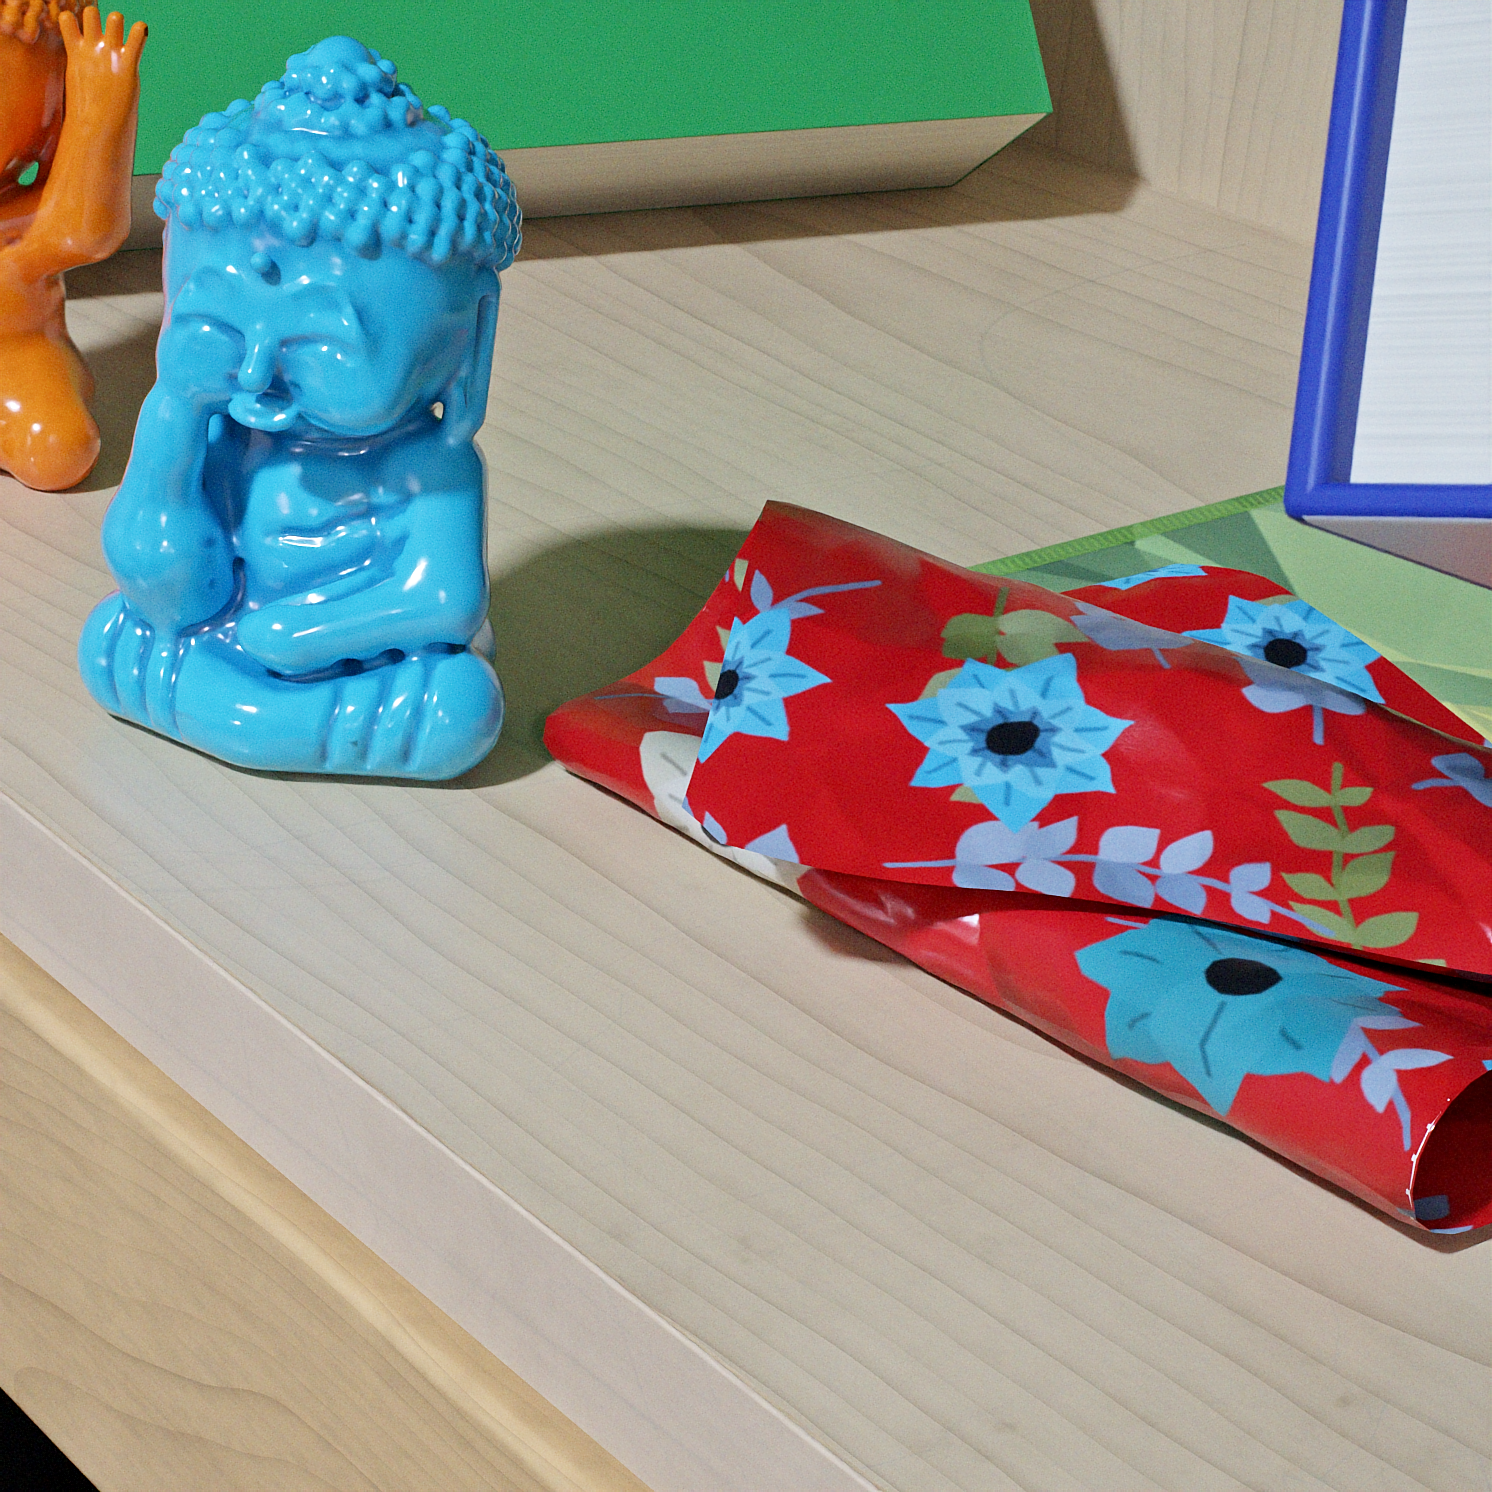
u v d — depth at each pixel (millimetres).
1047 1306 311
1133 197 639
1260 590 432
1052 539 481
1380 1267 320
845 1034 353
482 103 558
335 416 379
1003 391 536
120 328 537
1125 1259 318
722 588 411
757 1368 299
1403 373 194
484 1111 335
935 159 616
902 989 362
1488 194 192
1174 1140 338
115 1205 381
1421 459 193
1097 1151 335
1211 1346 306
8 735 403
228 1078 360
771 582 384
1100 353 556
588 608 448
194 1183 364
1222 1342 307
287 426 380
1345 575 472
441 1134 330
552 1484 319
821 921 374
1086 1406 297
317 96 379
